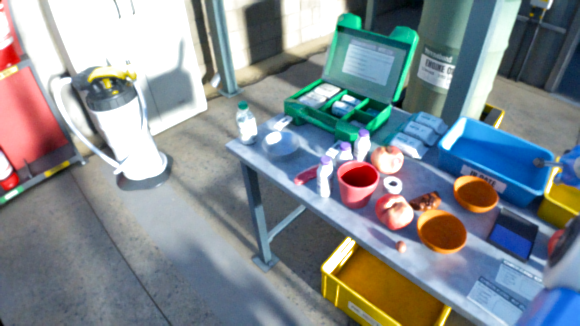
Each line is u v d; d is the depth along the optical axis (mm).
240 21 2883
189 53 2216
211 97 2718
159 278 1431
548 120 2559
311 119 1056
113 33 1749
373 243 753
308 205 857
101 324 1241
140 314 1292
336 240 1622
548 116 2609
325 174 807
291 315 1324
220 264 1502
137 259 1501
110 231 1621
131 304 1324
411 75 2096
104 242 1565
